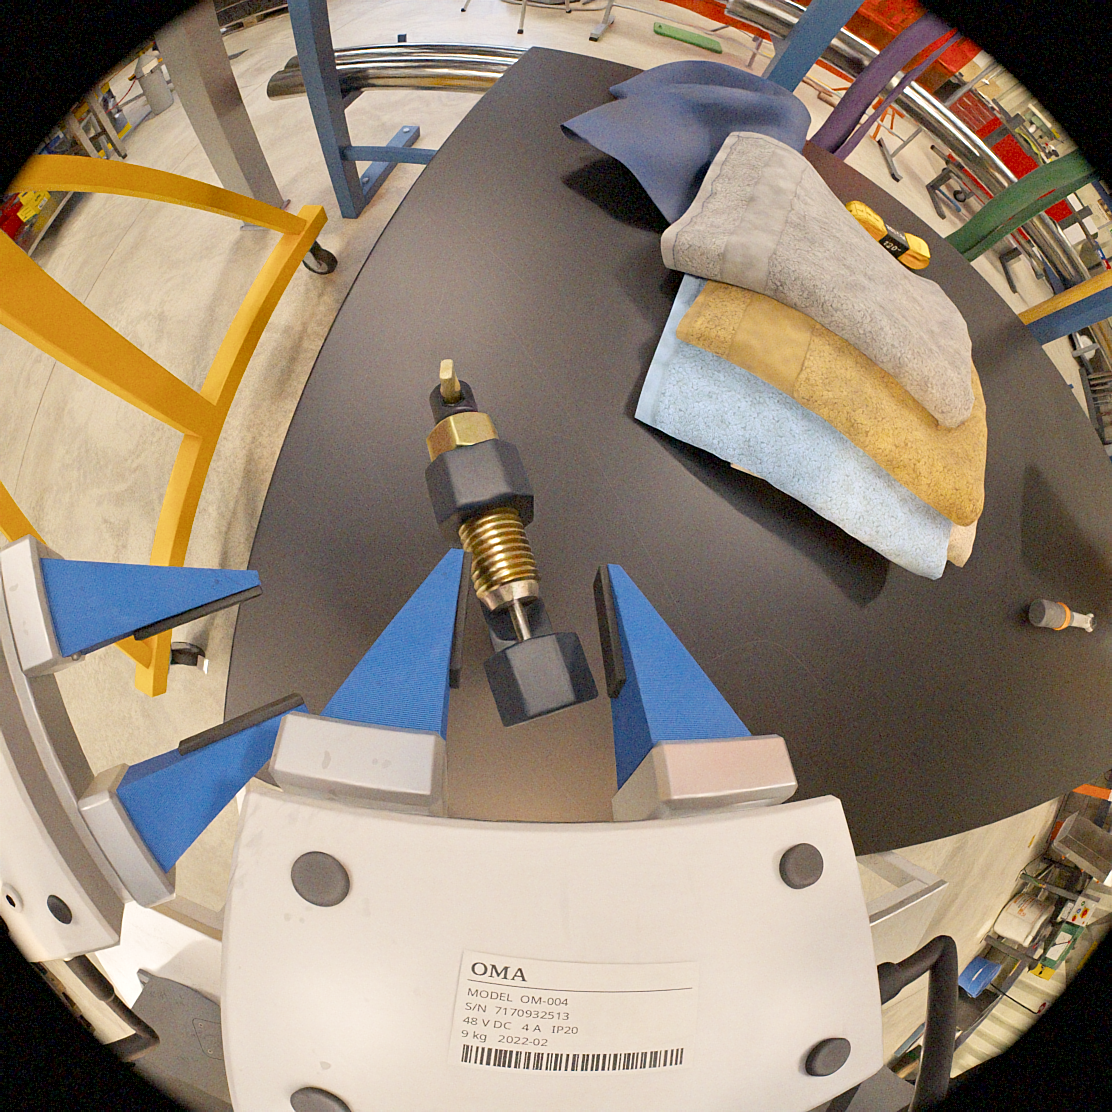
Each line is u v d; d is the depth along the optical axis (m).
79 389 0.835
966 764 0.263
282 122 0.964
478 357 0.221
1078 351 1.667
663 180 0.222
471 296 0.222
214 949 0.210
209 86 0.357
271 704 0.087
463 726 0.211
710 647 0.230
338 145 0.701
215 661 0.900
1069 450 0.332
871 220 0.252
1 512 0.257
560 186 0.234
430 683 0.075
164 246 0.892
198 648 0.874
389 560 0.210
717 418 0.217
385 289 0.215
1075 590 0.316
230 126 0.532
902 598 0.253
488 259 0.224
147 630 0.068
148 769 0.062
